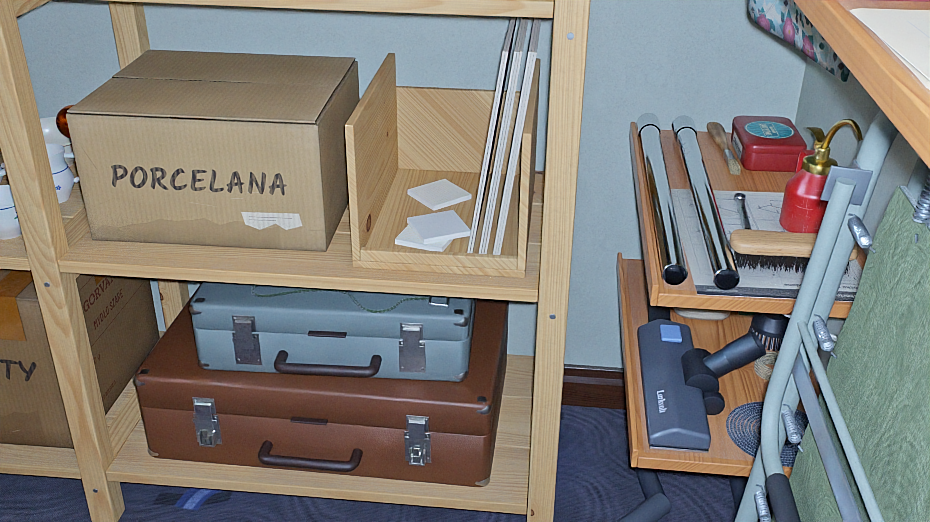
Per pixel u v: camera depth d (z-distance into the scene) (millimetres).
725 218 1286
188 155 1345
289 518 1639
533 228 1475
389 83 1506
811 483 825
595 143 1662
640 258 1761
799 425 1287
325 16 1606
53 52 1692
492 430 1523
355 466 1496
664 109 1619
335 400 1483
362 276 1340
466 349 1477
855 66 522
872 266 764
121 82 1439
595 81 1608
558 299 1311
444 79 1636
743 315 1536
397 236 1405
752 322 1466
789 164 1413
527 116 1289
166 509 1657
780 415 932
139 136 1338
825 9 588
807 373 849
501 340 1617
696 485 1718
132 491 1696
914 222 700
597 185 1700
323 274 1344
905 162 1093
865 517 702
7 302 1478
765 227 1263
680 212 1301
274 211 1375
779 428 939
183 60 1538
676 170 1429
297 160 1332
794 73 1566
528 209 1306
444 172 1633
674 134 1511
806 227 1230
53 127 1715
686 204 1324
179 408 1531
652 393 1307
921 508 620
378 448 1519
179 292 1837
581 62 1147
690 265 1171
